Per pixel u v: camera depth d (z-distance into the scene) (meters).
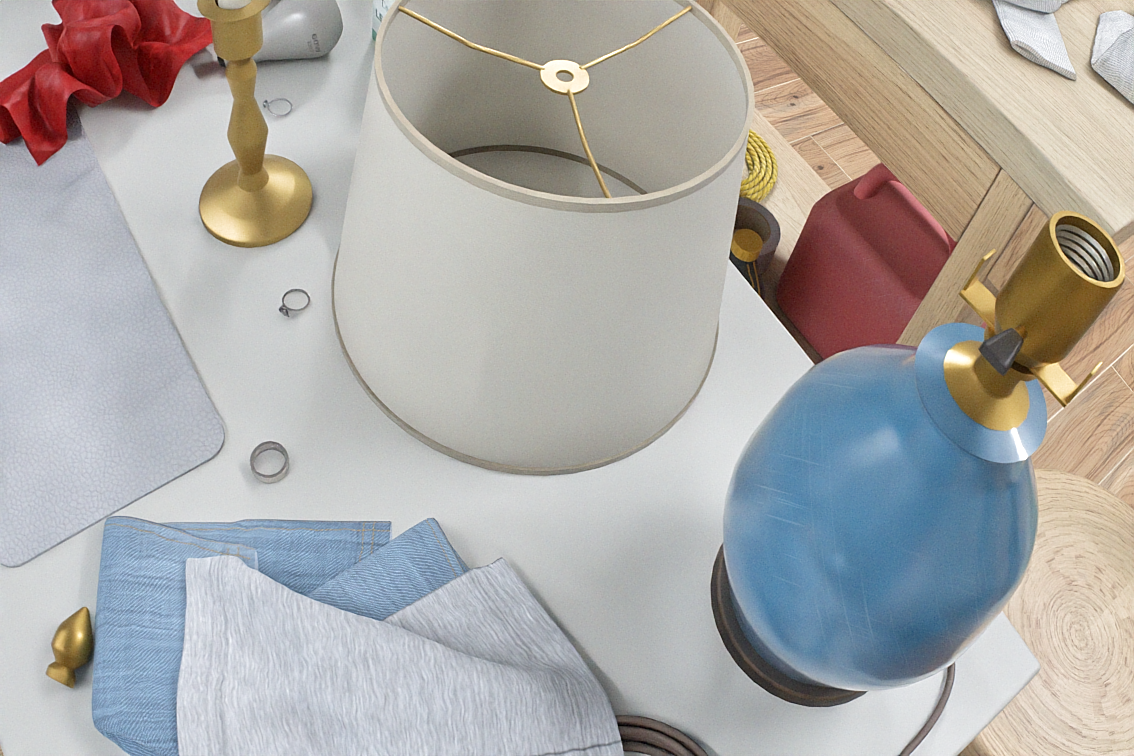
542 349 0.506
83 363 0.561
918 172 0.776
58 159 0.650
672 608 0.544
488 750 0.457
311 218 0.658
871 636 0.410
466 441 0.563
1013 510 0.392
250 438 0.558
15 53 0.712
